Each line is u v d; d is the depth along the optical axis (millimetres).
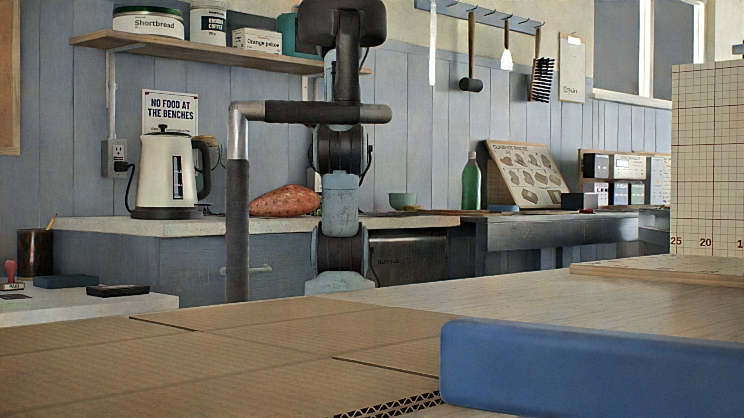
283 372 435
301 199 2425
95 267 2197
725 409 288
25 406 363
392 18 3301
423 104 3435
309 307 677
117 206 2503
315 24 1442
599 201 3938
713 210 1194
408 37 3366
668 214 2882
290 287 2280
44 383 406
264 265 2213
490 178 3719
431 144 3478
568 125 4182
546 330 327
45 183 2351
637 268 994
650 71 4860
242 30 2655
